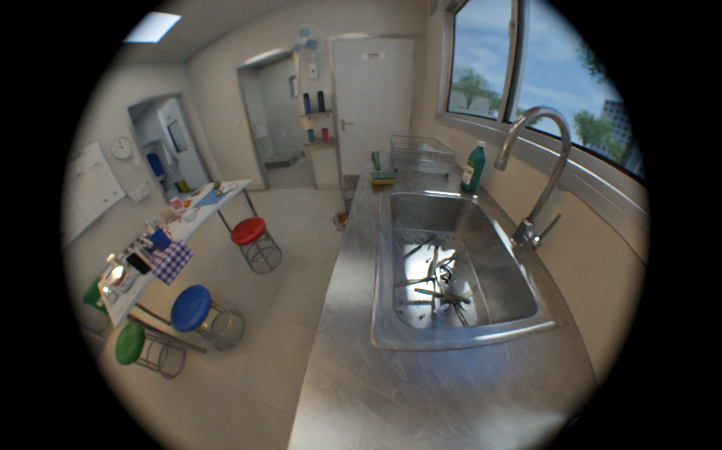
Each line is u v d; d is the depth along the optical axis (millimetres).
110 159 634
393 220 642
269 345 870
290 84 3024
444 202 568
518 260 306
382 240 389
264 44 1174
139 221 1149
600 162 117
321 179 2449
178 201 951
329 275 1338
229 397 546
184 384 503
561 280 218
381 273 317
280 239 1692
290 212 2091
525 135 348
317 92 1521
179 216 869
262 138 3577
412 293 449
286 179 3001
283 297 1169
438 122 1123
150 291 1003
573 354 104
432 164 773
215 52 1136
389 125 1797
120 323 239
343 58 1317
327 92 1608
